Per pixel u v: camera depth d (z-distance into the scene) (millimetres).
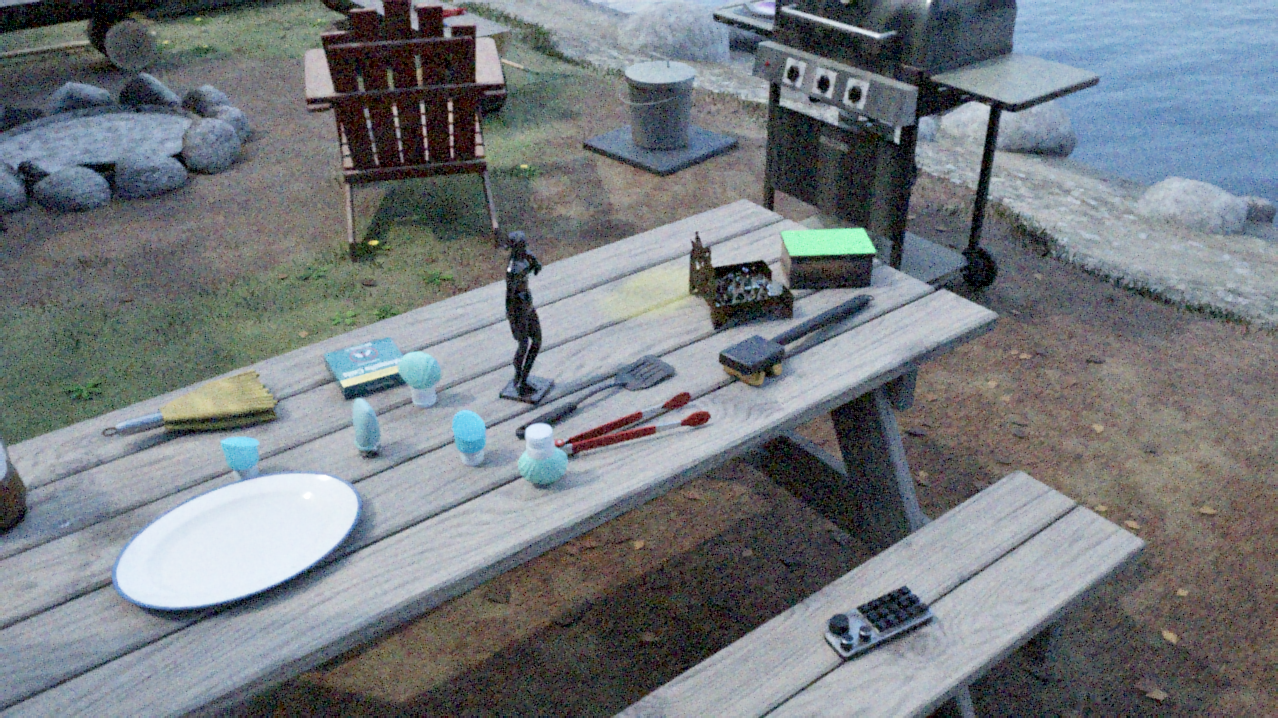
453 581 1540
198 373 3392
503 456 1780
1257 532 2713
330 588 1525
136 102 5336
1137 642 2409
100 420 1879
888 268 2329
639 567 2630
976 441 3047
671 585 2576
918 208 4383
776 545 2691
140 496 1701
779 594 2547
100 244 4179
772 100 3667
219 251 4120
